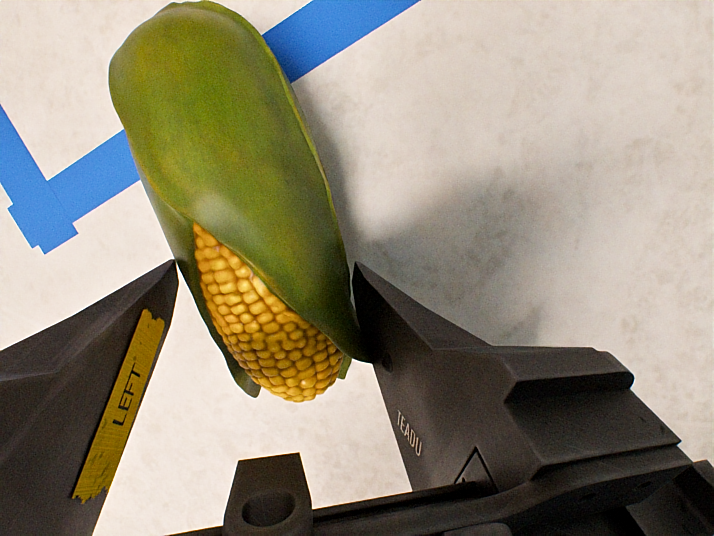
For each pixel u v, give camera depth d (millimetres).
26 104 160
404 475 165
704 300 137
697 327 139
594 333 144
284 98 105
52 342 68
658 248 137
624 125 132
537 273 144
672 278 137
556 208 139
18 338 180
